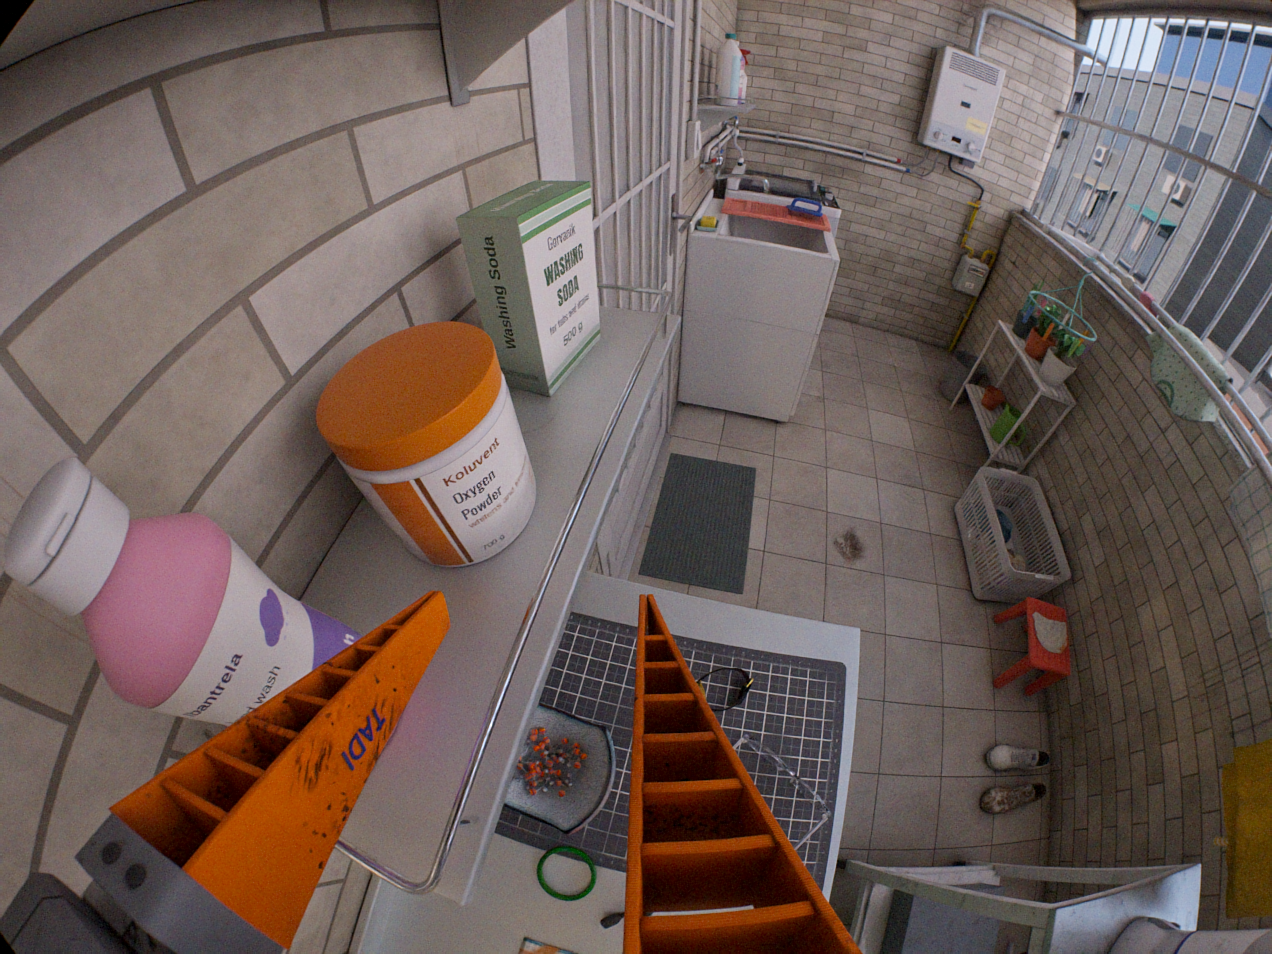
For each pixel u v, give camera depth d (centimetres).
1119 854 51.3
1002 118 131.2
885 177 185.3
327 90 14.3
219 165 10.8
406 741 18.8
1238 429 33.9
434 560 24.3
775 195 170.7
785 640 53.2
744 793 5.6
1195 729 46.5
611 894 34.2
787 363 172.6
